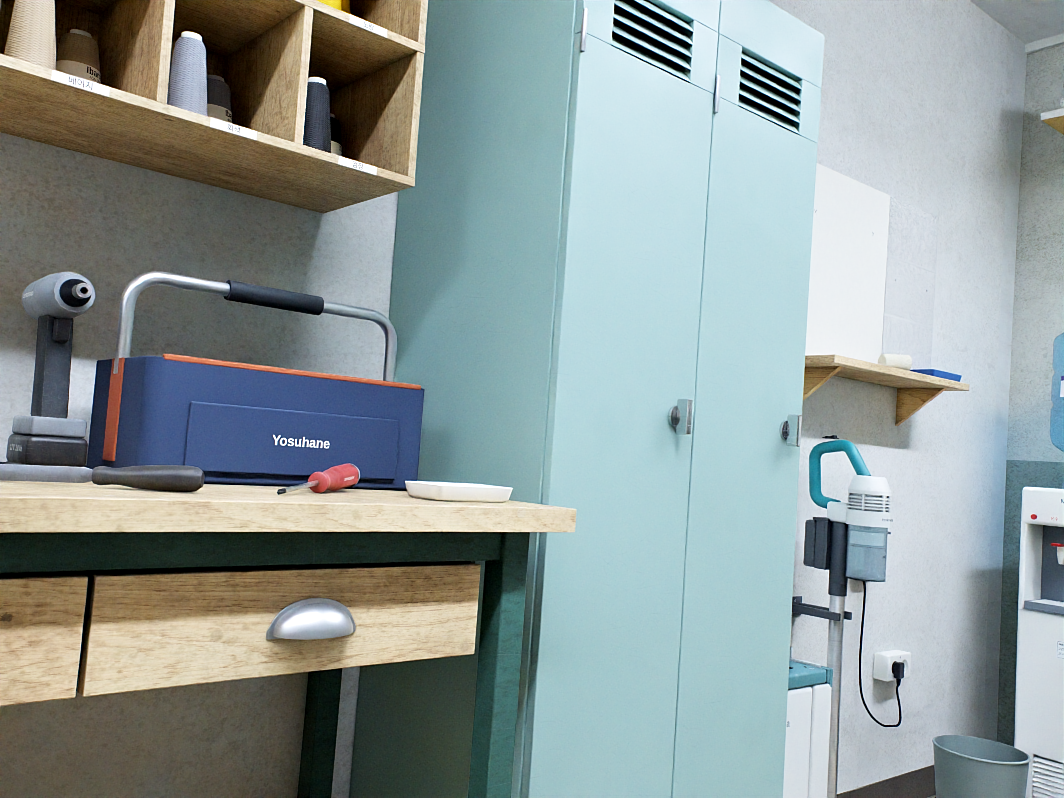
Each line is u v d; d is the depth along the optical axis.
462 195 1.530
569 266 1.334
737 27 1.579
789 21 1.675
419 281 1.602
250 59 1.390
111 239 1.369
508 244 1.428
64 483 1.002
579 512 1.348
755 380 1.617
